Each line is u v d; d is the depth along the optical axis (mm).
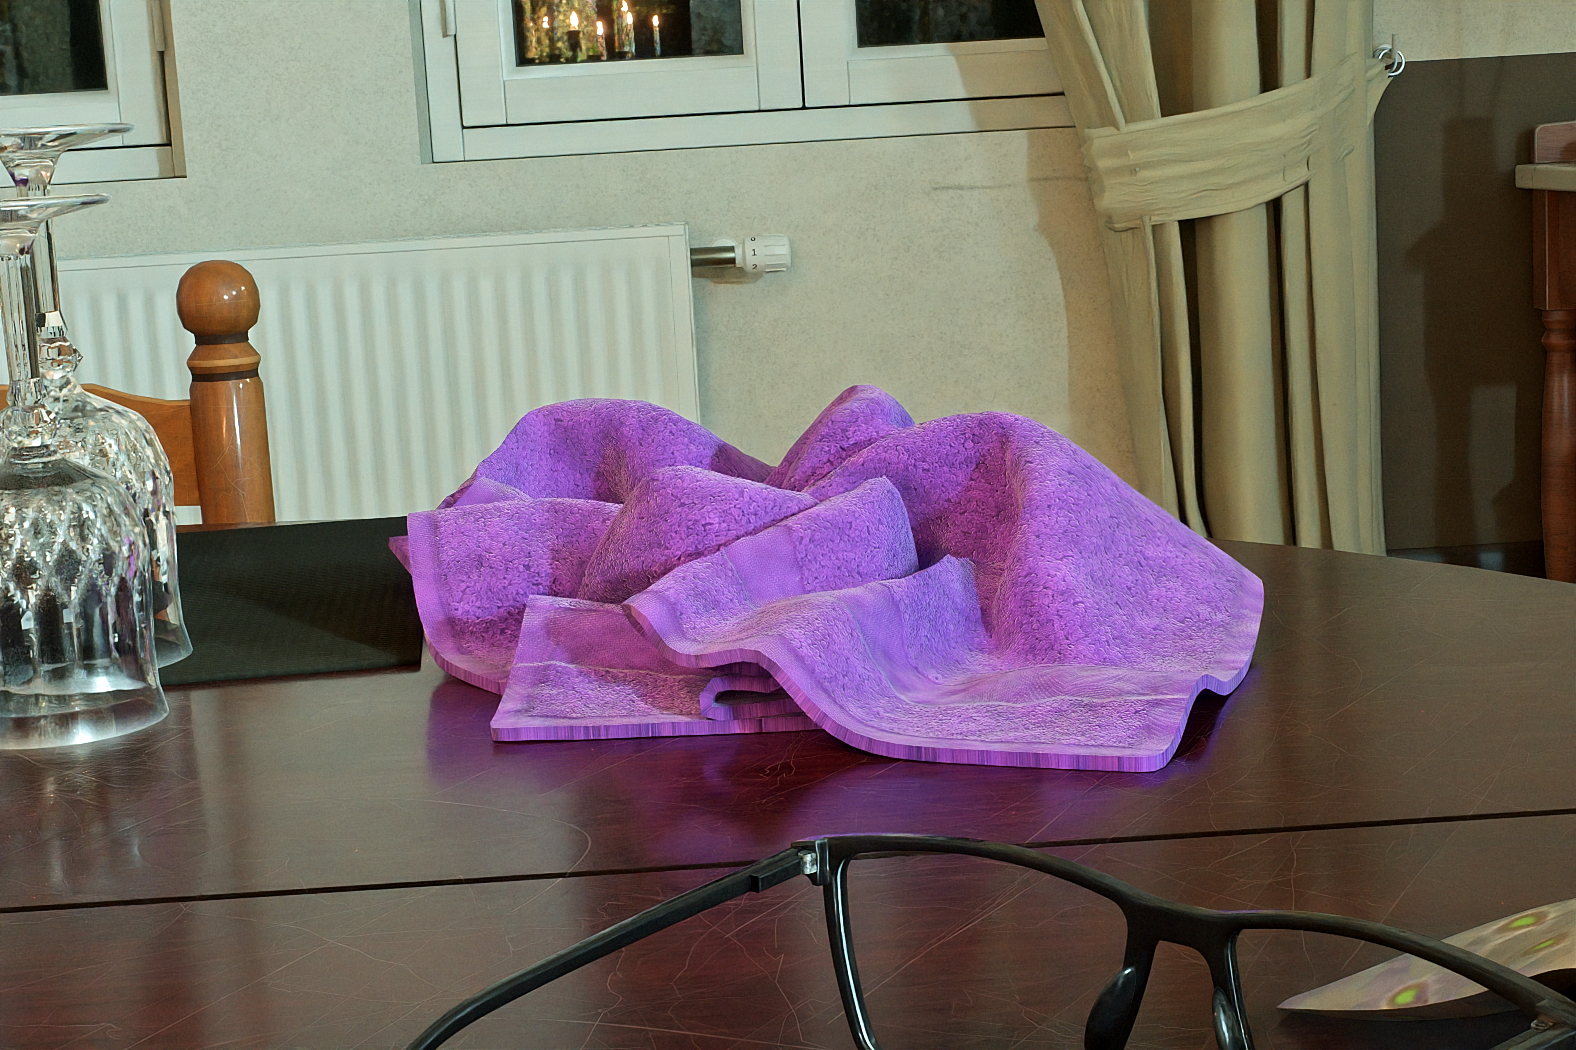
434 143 3237
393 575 899
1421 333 3197
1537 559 3239
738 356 3174
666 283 3008
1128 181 2952
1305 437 3004
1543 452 3158
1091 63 2928
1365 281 3054
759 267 3046
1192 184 2927
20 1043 444
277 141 3112
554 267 3002
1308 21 2949
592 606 695
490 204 3133
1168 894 491
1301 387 2996
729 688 636
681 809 573
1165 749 587
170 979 474
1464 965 323
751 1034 428
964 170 3145
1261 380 2981
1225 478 3006
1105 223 3016
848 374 3182
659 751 629
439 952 481
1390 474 3226
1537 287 3135
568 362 3020
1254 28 2918
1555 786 551
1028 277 3169
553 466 851
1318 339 2984
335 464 3031
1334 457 3013
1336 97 2974
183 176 3236
